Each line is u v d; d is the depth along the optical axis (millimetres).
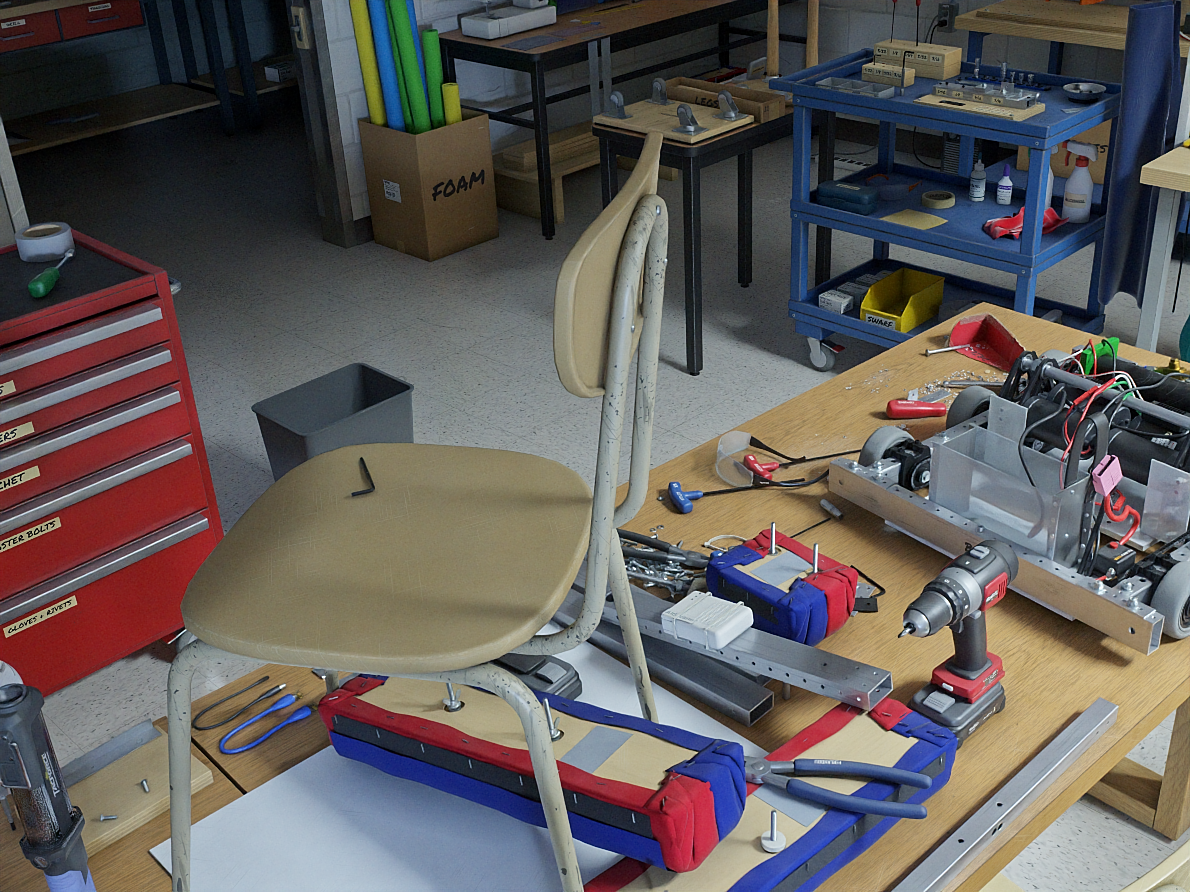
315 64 5094
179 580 2910
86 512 2700
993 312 2748
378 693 1627
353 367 3495
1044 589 1825
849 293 4163
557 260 5195
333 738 1626
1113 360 2111
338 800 1600
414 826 1556
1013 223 3716
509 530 1316
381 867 1503
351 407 3525
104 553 2764
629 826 1335
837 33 6199
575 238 5399
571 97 5607
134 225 5832
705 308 4709
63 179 6496
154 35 7165
